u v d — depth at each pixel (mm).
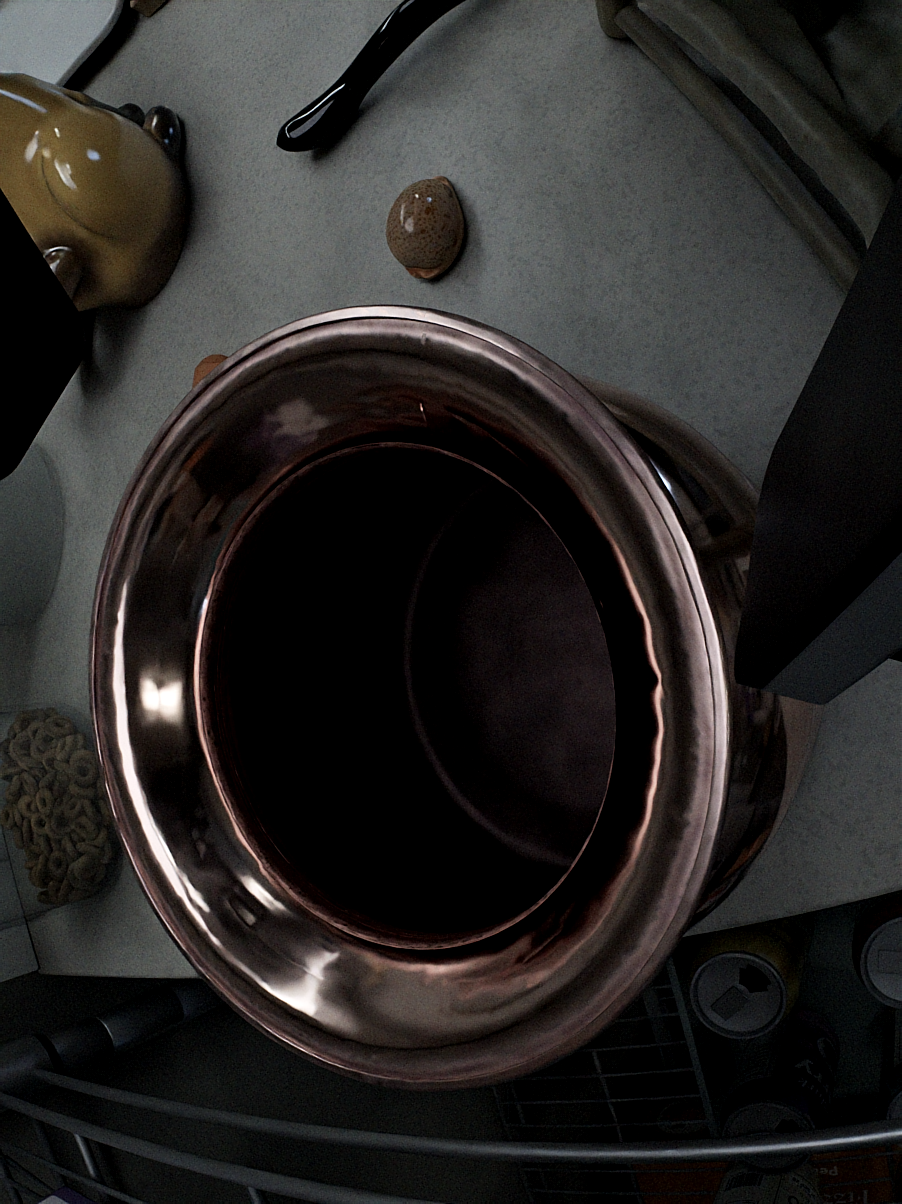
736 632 105
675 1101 738
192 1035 425
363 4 244
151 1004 367
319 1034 105
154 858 127
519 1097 656
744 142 159
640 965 79
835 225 150
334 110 233
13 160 245
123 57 335
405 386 101
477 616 213
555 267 203
